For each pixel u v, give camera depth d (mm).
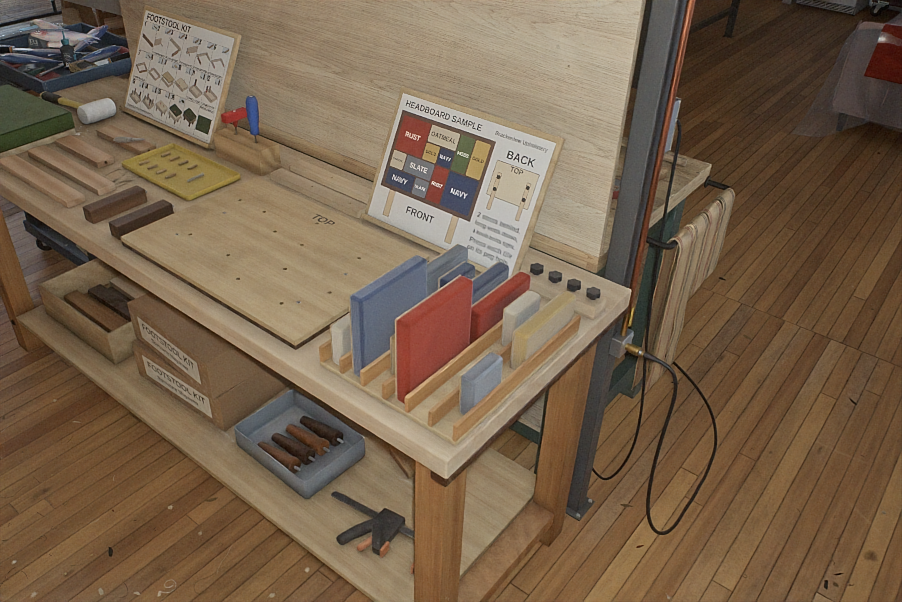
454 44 1701
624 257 1694
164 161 2097
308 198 1956
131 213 1793
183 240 1725
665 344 2104
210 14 2194
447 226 1741
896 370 2761
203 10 2206
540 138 1608
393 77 1859
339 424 2150
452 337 1359
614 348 1821
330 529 1922
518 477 2083
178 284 1625
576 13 1484
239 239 1736
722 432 2475
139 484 2218
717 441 2441
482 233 1692
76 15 4650
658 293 1999
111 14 5579
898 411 2581
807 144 4418
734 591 1994
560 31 1523
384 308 1341
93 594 1922
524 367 1377
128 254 1714
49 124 2158
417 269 1377
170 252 1682
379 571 1828
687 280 2031
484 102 1720
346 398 1358
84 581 1951
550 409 1839
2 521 2091
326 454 2122
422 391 1327
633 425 2488
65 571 1972
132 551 2031
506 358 1428
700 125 4588
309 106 2101
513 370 1420
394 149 1814
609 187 1614
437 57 1747
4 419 2409
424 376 1332
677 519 2171
